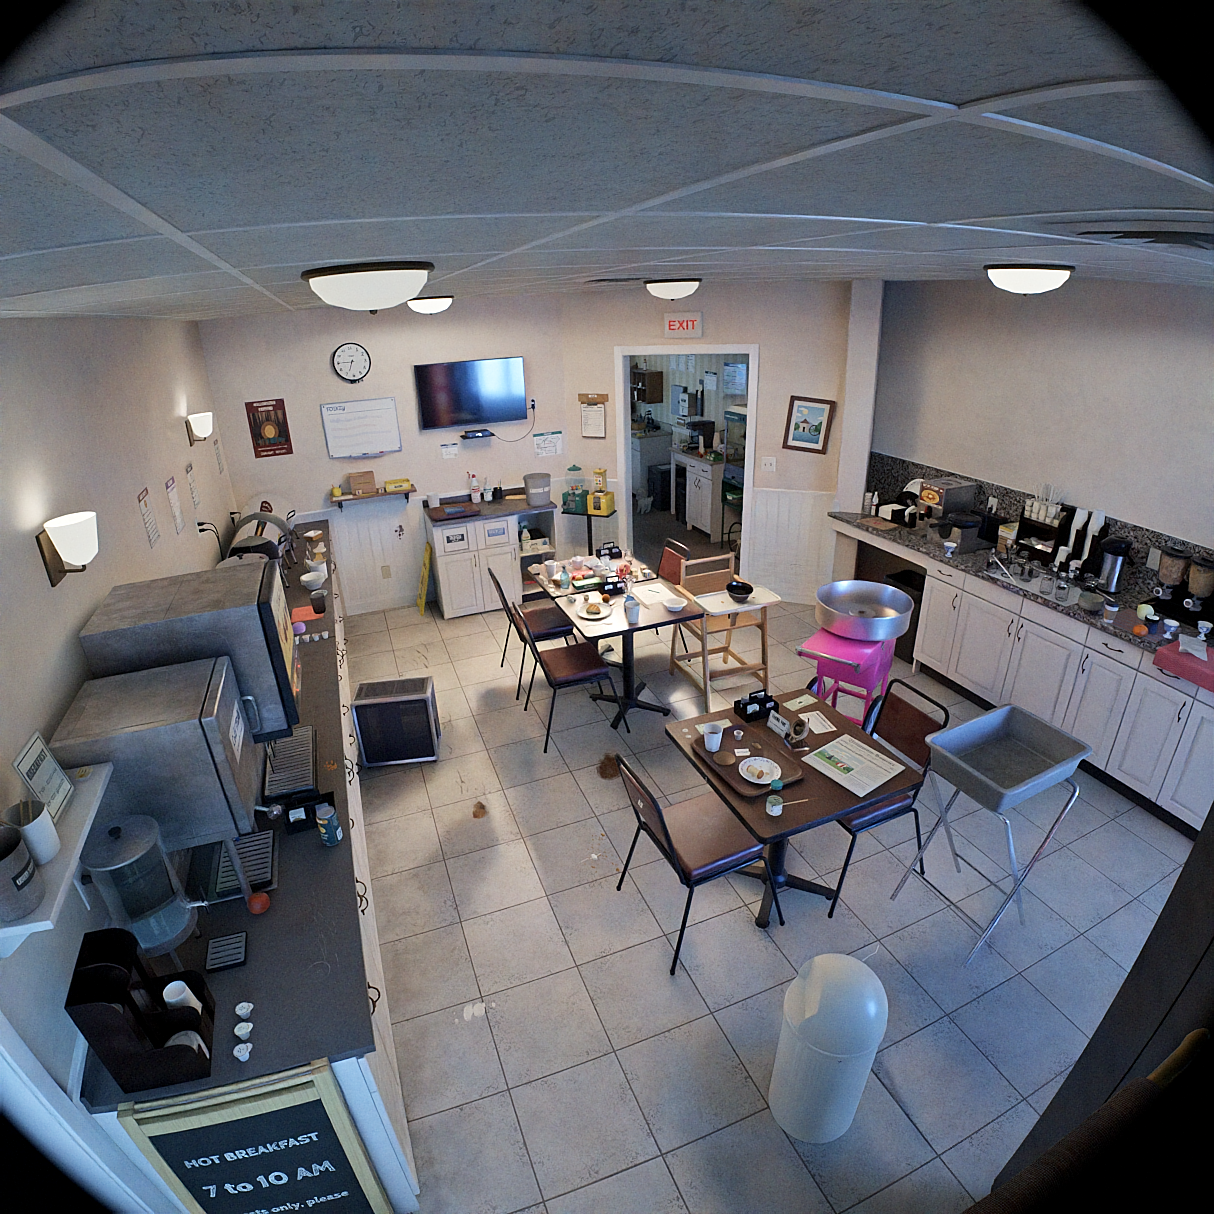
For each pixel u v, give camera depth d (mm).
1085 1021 2195
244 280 1634
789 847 3205
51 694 1707
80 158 408
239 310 3772
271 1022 1541
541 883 3089
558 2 270
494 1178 1921
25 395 1808
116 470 2568
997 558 3856
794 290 4887
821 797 2453
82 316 2290
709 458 7027
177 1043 1411
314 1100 1438
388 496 5774
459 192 732
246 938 1758
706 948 2710
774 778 2549
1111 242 1300
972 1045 2196
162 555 3047
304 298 3103
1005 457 4269
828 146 551
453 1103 2157
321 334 5150
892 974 2515
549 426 6044
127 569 2524
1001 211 948
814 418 5159
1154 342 3206
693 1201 1828
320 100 375
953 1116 1969
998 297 4065
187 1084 1378
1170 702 2927
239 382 5065
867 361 4666
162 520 3142
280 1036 1506
